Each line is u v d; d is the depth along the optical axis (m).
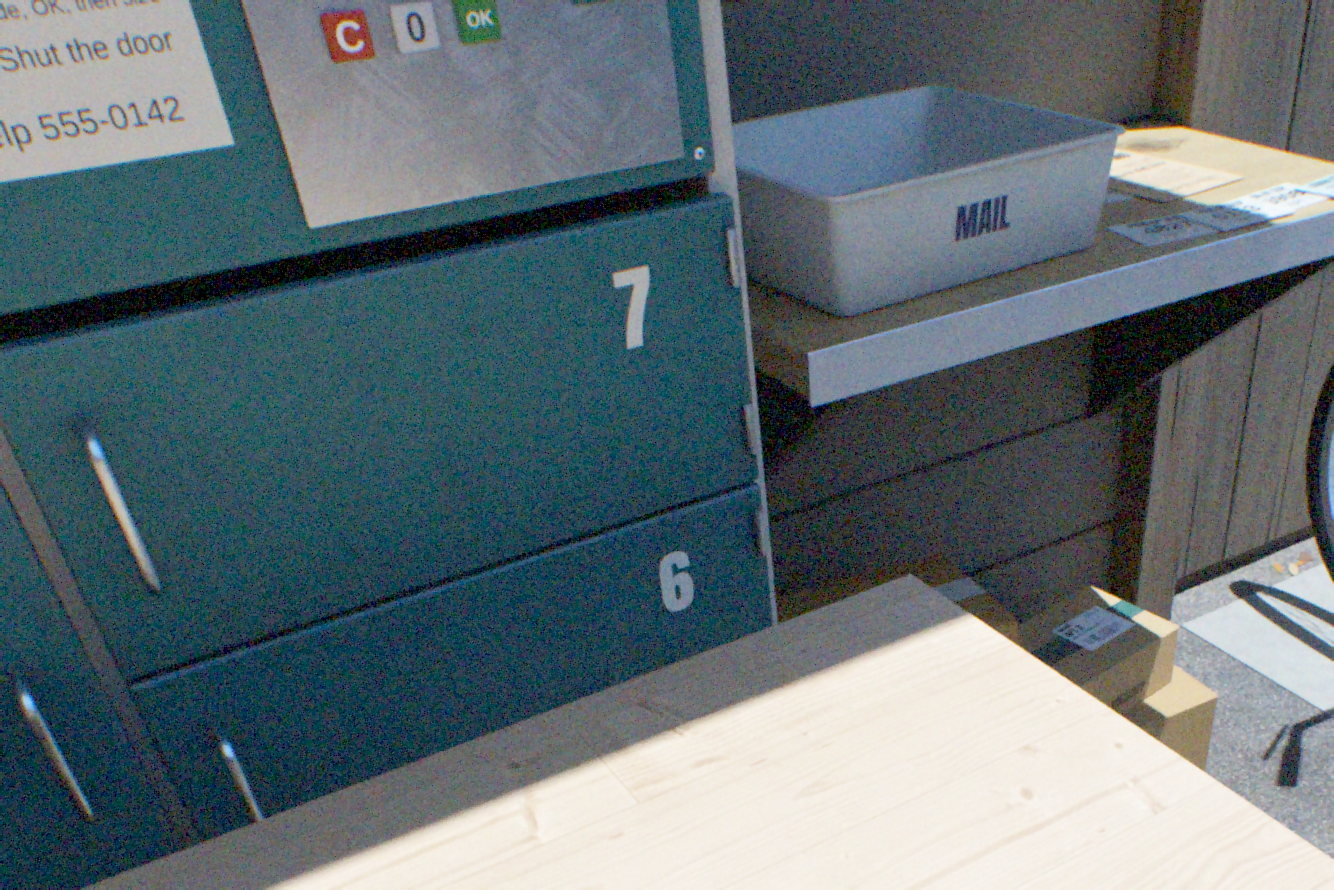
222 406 0.784
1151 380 1.810
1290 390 2.341
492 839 0.731
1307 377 2.351
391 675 0.940
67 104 0.673
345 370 0.813
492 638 0.971
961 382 1.769
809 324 1.148
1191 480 2.319
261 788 0.928
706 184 0.905
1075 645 1.848
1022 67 1.568
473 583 0.939
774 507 1.704
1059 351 1.838
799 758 0.778
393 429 0.849
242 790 0.883
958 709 0.811
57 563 0.801
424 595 0.923
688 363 0.945
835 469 1.727
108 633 0.815
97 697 0.832
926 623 0.892
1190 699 1.904
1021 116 1.310
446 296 0.824
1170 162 1.522
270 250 0.760
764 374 1.269
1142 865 0.693
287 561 0.855
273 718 0.906
